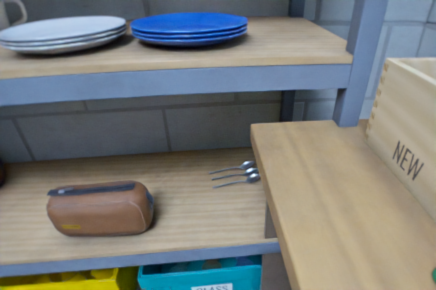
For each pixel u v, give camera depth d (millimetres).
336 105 504
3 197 778
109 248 641
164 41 420
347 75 446
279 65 427
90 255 628
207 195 787
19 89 398
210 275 813
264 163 413
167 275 795
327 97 920
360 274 267
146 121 897
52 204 598
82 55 435
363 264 276
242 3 730
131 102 853
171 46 473
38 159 928
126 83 413
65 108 839
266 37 529
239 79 430
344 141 463
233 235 674
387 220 323
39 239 660
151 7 710
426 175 329
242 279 854
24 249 636
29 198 775
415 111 339
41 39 390
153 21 523
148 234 675
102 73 401
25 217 717
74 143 911
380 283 259
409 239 300
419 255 284
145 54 433
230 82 431
